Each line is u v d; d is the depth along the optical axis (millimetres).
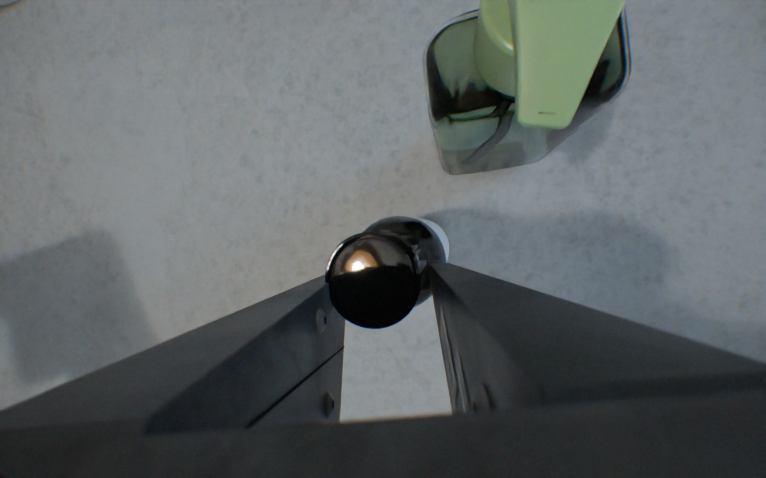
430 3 230
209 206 272
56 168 300
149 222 284
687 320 209
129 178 285
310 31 248
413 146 237
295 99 253
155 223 282
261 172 261
